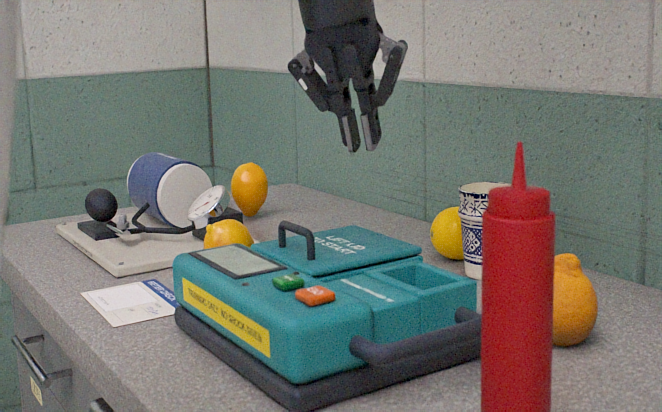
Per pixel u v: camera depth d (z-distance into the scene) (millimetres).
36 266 1203
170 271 1156
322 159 1684
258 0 1840
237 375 806
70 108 1940
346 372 744
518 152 627
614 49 1048
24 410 1500
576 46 1099
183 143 2102
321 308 732
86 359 911
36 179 1923
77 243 1282
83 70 1945
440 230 1141
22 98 1882
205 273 857
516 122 1208
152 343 895
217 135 2108
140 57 2014
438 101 1353
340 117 890
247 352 797
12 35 356
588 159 1103
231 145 2044
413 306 787
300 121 1743
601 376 776
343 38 848
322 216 1452
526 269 616
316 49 863
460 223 1135
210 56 2092
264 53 1845
